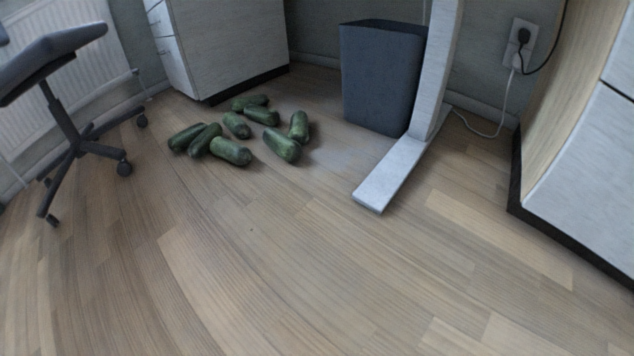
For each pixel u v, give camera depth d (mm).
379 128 599
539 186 267
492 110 637
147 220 424
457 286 297
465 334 237
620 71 95
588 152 177
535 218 334
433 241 364
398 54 429
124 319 258
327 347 254
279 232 402
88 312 247
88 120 792
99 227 403
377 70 488
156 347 234
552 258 284
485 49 549
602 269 212
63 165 438
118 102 898
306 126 589
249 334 269
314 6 898
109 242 374
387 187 434
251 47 806
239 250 375
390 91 503
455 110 711
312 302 306
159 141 664
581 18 168
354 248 370
